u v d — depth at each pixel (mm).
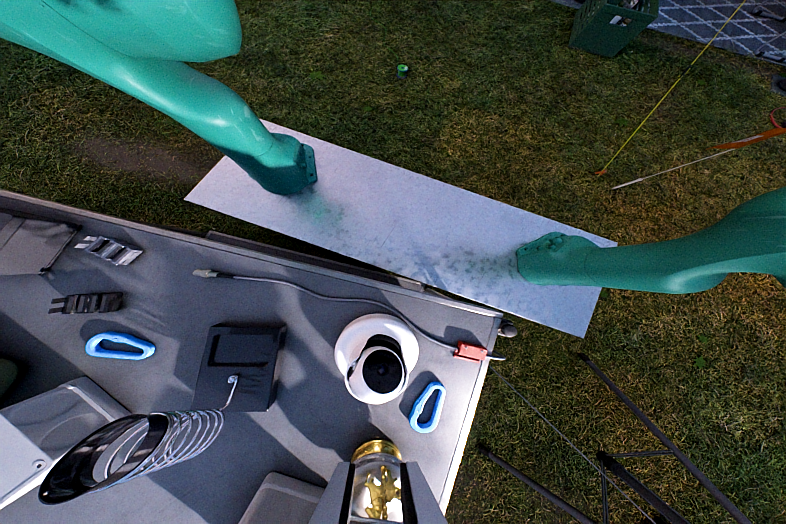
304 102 978
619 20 1100
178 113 228
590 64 1150
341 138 955
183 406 210
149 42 158
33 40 153
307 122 959
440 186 492
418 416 222
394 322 216
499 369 795
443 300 249
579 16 1168
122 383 210
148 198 839
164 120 907
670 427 797
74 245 233
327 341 231
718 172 1066
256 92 963
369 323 211
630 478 566
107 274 230
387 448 207
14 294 220
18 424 161
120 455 198
